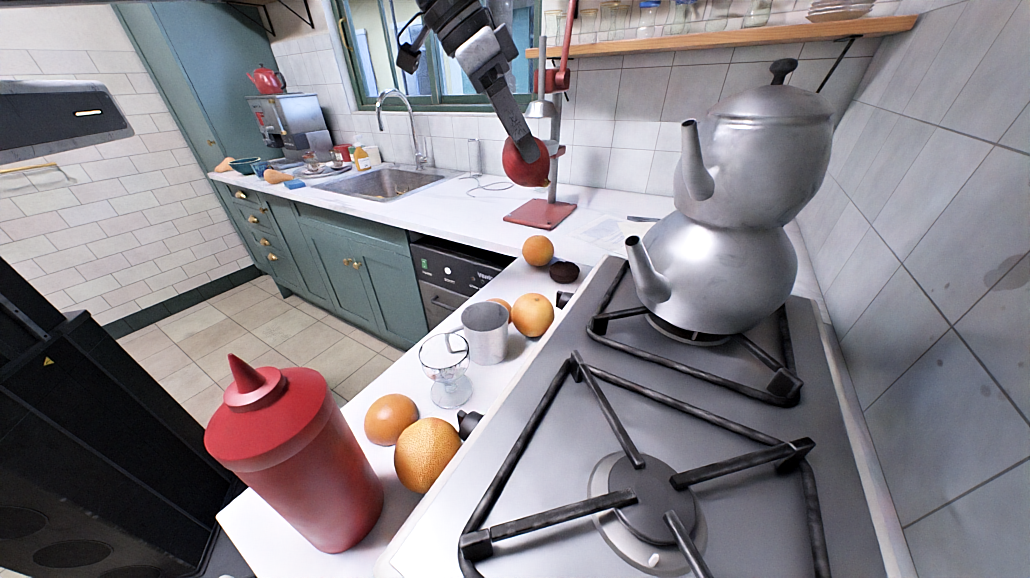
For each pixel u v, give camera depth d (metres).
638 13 0.935
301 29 1.675
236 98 1.799
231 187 1.812
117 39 1.693
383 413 0.398
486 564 0.229
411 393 0.464
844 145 0.744
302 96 1.677
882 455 0.355
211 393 1.618
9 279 0.558
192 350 1.893
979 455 0.260
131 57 1.749
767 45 0.825
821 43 0.776
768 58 0.836
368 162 1.663
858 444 0.292
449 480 0.279
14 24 1.443
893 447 0.344
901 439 0.338
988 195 0.328
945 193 0.387
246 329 2.039
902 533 0.303
